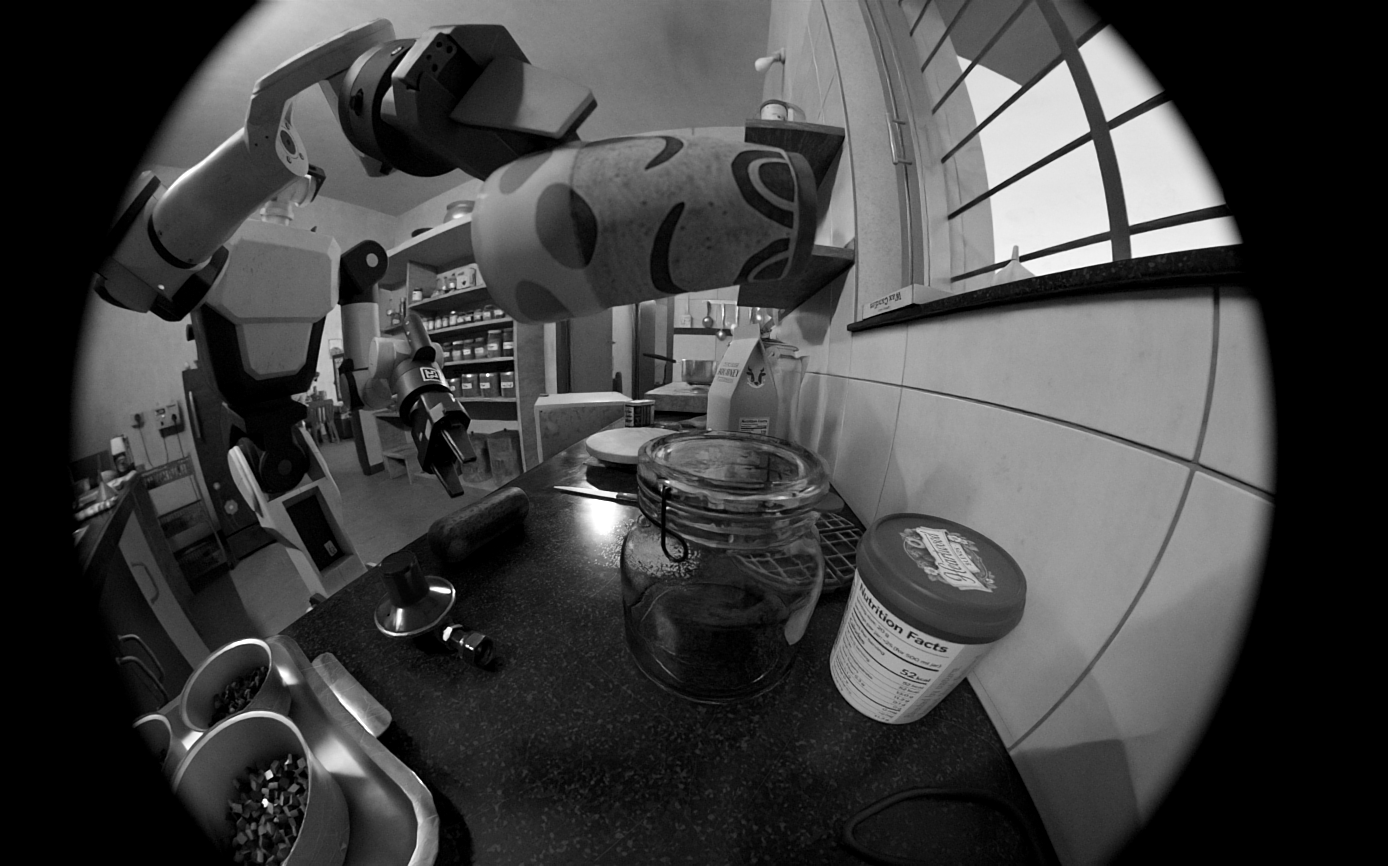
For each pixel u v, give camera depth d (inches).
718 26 27.49
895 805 3.00
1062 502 3.74
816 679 6.74
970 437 7.36
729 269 3.53
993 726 3.69
